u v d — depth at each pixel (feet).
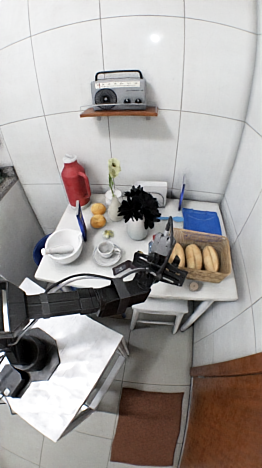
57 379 1.578
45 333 1.912
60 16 1.223
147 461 1.856
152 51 1.610
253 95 1.670
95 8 1.165
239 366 1.565
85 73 1.902
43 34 1.413
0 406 2.499
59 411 1.319
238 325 1.954
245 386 1.336
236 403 1.336
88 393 1.493
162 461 1.827
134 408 2.820
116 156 2.846
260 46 1.126
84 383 1.569
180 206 2.957
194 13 1.097
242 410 1.163
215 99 1.938
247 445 0.727
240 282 2.150
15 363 1.271
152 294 2.145
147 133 2.496
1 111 2.305
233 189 2.620
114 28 1.402
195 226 2.784
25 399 1.357
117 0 1.070
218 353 2.306
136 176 3.078
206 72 1.692
